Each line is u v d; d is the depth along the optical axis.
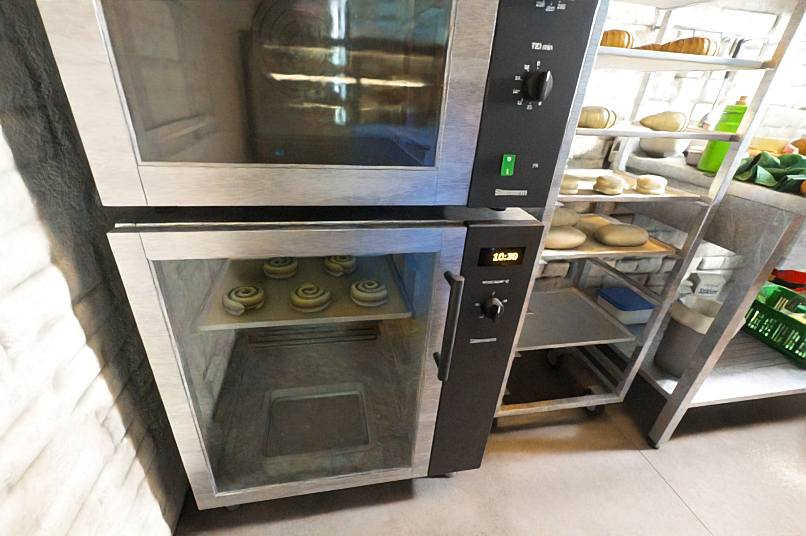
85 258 0.620
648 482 1.137
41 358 0.522
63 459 0.559
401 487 1.079
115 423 0.694
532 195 0.651
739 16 1.253
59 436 0.552
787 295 1.572
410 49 0.797
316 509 1.011
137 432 0.782
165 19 0.671
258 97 0.972
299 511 1.004
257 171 0.546
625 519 1.033
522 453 1.203
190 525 0.958
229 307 0.742
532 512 1.036
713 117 1.327
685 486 1.132
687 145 1.287
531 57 0.542
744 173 0.986
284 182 0.561
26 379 0.498
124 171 0.513
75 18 0.429
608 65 0.965
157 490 0.855
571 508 1.052
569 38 0.540
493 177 0.621
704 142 1.247
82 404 0.612
